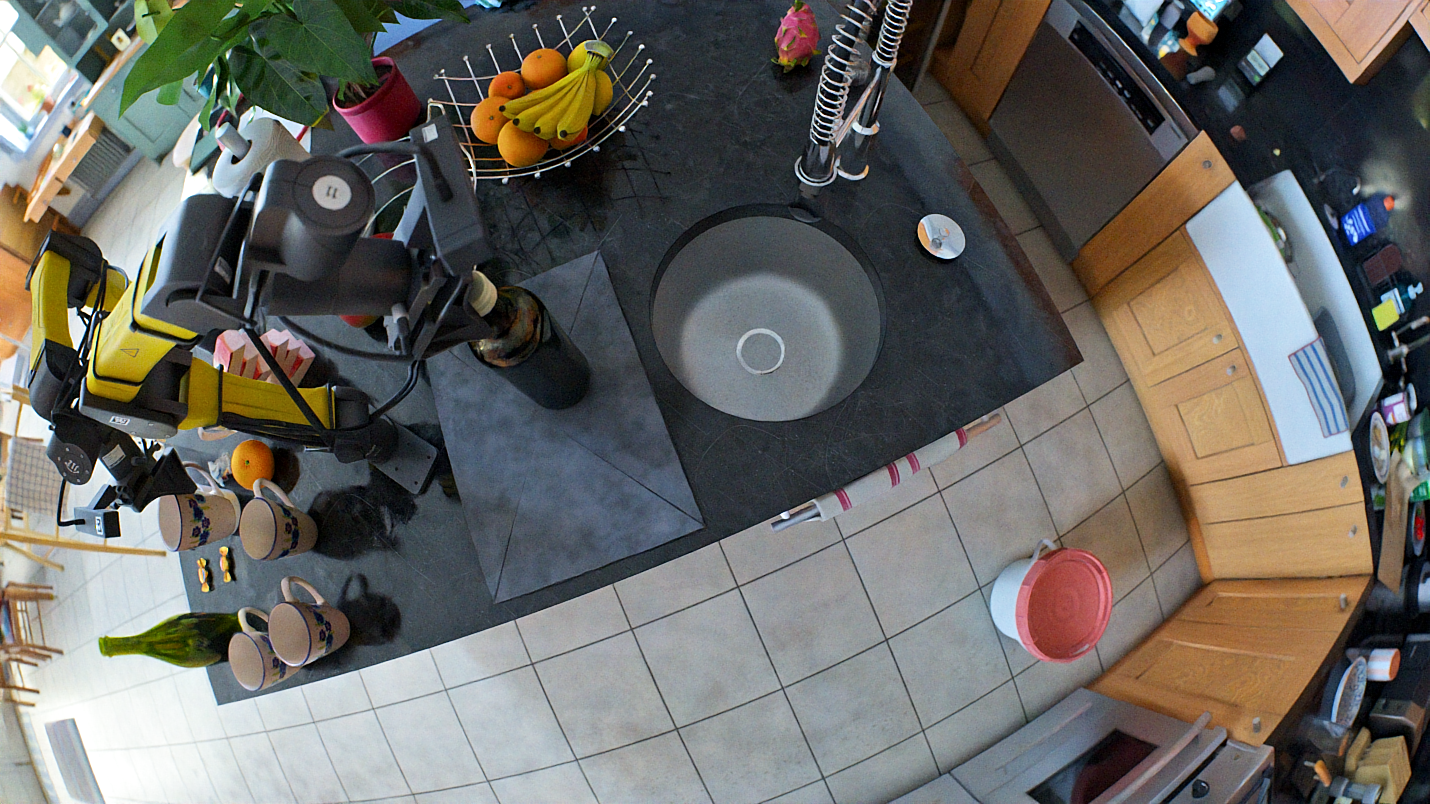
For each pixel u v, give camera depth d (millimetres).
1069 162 1398
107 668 1411
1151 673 1095
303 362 709
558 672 1455
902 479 756
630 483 651
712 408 685
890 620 1456
